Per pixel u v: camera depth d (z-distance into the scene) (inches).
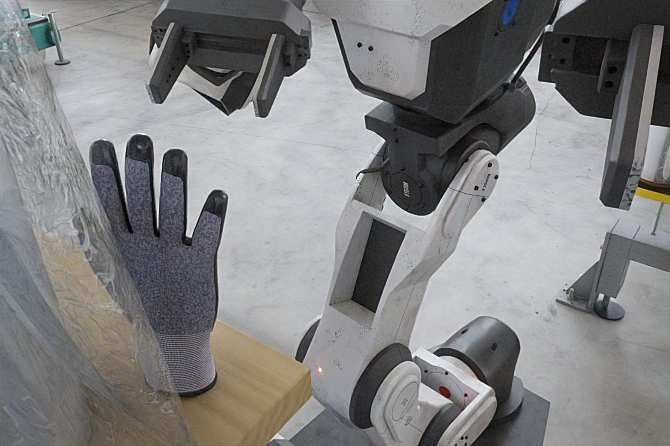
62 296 27.77
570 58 9.34
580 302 79.61
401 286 37.09
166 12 19.14
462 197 35.88
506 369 55.27
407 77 30.92
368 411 37.99
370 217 39.19
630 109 7.67
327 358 39.07
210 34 19.82
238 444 21.42
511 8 29.65
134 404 22.75
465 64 29.88
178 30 19.19
